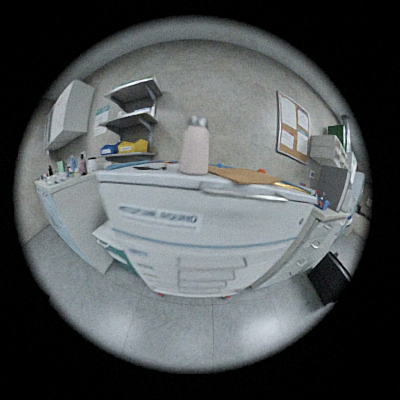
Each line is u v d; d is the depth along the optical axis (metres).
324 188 0.326
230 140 0.593
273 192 0.156
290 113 0.404
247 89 0.409
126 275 0.587
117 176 0.155
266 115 0.477
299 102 0.324
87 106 0.391
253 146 0.590
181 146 0.631
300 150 0.515
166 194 0.170
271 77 0.291
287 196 0.157
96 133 0.567
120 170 0.181
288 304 0.253
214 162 0.660
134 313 0.298
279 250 0.230
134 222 0.199
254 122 0.518
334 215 0.167
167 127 0.582
